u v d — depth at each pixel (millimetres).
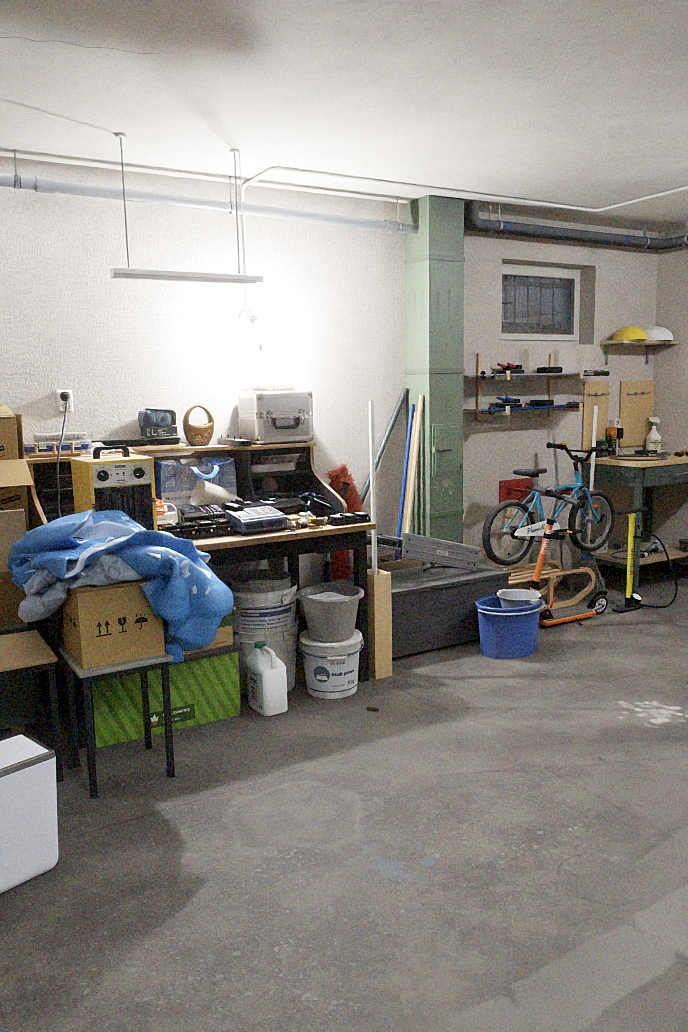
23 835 2201
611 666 3844
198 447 3824
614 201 4463
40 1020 1745
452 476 4523
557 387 5144
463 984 1822
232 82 2621
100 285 3636
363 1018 1730
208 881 2226
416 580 4127
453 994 1793
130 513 3344
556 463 5224
